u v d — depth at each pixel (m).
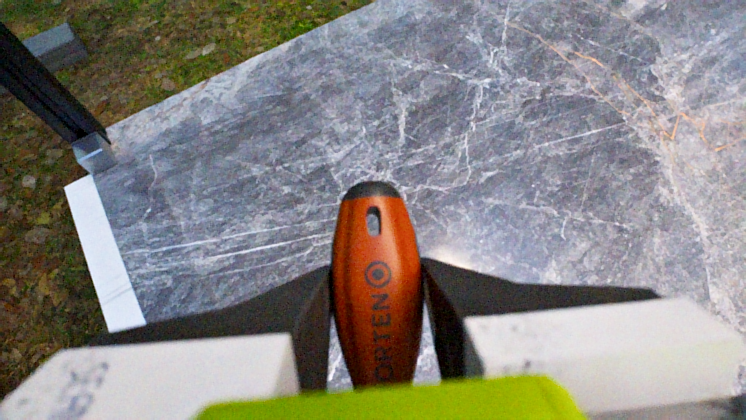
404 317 0.103
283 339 0.060
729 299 0.317
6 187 1.273
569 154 0.394
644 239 0.346
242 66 0.475
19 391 0.052
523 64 0.460
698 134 0.401
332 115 0.431
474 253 0.346
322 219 0.368
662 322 0.057
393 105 0.435
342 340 0.106
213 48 1.572
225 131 0.425
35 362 0.993
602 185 0.375
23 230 1.190
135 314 0.332
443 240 0.353
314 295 0.087
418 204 0.372
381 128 0.419
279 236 0.361
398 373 0.103
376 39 0.490
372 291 0.103
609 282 0.328
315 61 0.474
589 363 0.052
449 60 0.467
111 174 0.403
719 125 0.406
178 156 0.411
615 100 0.427
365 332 0.102
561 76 0.448
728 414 0.052
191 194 0.387
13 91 0.328
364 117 0.428
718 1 0.508
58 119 0.369
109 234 0.371
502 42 0.480
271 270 0.345
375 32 0.497
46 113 0.358
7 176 1.296
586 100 0.429
